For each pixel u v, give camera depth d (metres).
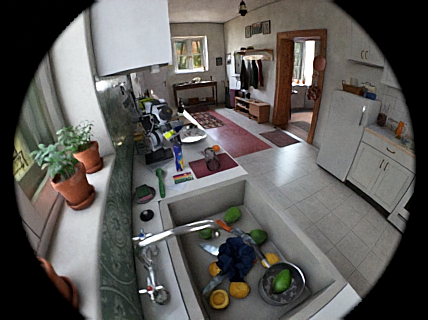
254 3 2.551
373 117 1.435
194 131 1.305
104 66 0.517
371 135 1.357
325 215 1.556
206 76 5.196
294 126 3.736
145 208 0.669
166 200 0.702
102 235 0.325
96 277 0.229
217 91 5.627
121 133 0.840
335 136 1.842
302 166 2.354
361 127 1.445
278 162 2.483
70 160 0.359
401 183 1.071
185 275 0.427
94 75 0.474
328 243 1.270
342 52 1.701
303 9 1.893
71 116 0.494
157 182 0.817
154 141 0.895
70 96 0.457
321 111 2.504
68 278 0.192
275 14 2.497
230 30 4.182
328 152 2.017
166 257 0.482
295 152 2.711
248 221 0.793
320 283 0.408
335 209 1.597
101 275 0.244
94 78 0.478
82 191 0.368
